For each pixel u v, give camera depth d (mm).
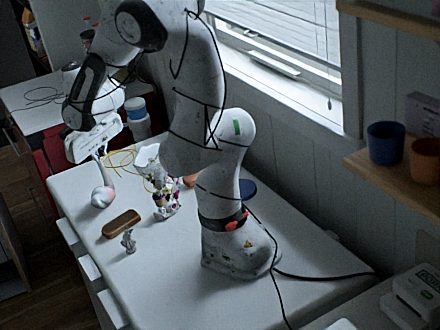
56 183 2005
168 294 1470
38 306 2764
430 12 823
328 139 1546
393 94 1267
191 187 1851
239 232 1478
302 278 1440
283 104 1654
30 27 3515
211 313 1395
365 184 1494
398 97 1256
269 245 1506
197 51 1220
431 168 991
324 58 1501
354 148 1426
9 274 2959
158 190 1692
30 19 3501
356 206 1572
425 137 1032
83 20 3018
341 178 1585
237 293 1437
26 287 2826
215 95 1288
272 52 1854
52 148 2478
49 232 3250
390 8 889
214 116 1318
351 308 1321
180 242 1636
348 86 1375
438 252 1311
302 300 1387
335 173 1602
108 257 1628
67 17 2973
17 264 2750
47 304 2766
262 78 1812
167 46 1244
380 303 1293
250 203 1743
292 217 1657
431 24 811
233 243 1469
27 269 3007
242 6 1789
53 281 2898
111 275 1563
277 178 1942
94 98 1448
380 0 904
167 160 1335
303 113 1582
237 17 1838
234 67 1918
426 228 1345
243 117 1409
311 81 1715
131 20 1185
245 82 1813
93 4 3010
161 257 1594
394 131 1102
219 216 1464
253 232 1491
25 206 3510
